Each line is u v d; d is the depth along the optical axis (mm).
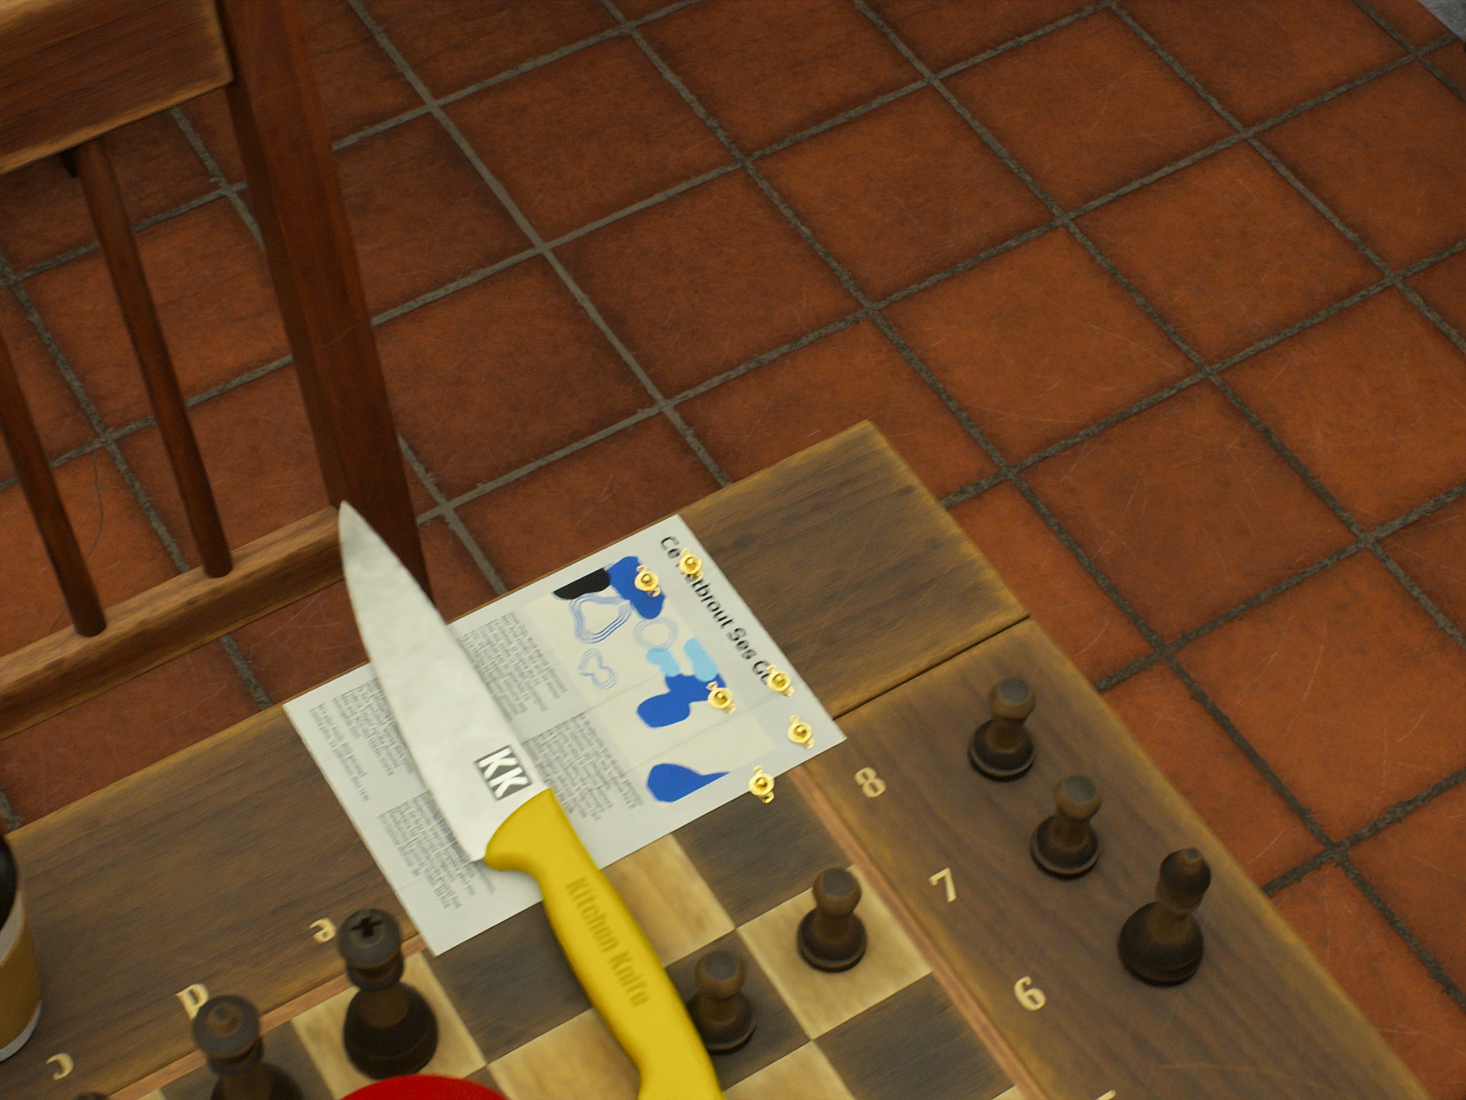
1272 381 2039
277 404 2013
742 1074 879
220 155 2177
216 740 957
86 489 1961
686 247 2118
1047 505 1962
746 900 920
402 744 957
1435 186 2170
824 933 893
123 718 1838
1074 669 981
